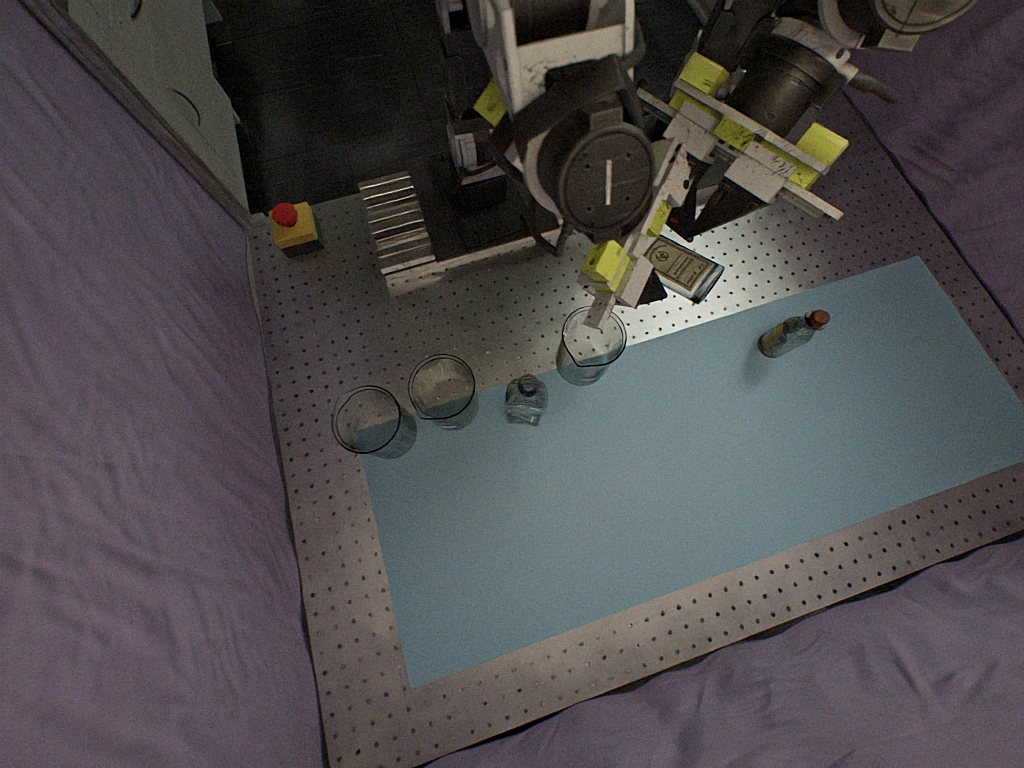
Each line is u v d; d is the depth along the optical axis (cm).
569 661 60.3
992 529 66.1
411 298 77.4
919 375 72.8
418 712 58.5
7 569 29.0
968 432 69.8
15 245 36.2
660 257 42.9
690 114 36.5
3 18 42.0
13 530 30.1
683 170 38.1
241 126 198.0
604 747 47.7
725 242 80.9
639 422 70.4
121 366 43.5
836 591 63.0
